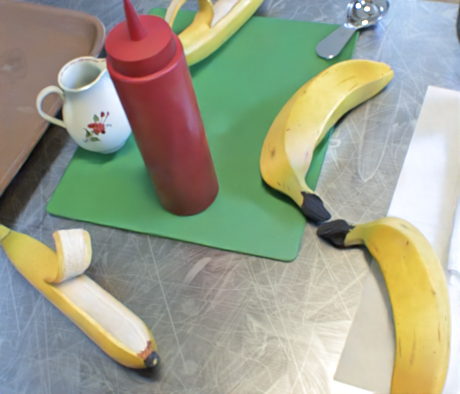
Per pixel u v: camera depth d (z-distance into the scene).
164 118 0.474
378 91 0.623
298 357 0.493
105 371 0.510
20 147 0.651
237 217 0.567
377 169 0.578
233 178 0.591
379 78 0.603
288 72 0.654
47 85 0.696
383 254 0.494
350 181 0.575
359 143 0.597
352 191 0.569
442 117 0.599
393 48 0.657
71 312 0.512
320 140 0.593
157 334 0.521
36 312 0.548
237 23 0.679
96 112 0.575
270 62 0.665
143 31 0.442
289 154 0.549
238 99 0.643
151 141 0.495
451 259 0.509
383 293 0.511
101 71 0.579
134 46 0.442
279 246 0.545
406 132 0.596
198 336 0.515
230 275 0.541
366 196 0.564
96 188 0.607
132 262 0.562
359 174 0.578
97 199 0.600
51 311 0.546
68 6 0.773
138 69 0.440
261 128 0.618
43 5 0.745
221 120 0.631
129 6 0.424
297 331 0.505
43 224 0.598
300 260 0.539
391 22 0.678
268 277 0.535
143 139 0.497
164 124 0.479
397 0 0.696
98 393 0.500
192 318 0.524
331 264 0.533
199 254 0.557
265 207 0.568
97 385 0.504
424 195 0.555
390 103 0.618
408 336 0.450
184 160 0.516
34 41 0.740
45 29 0.748
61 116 0.672
